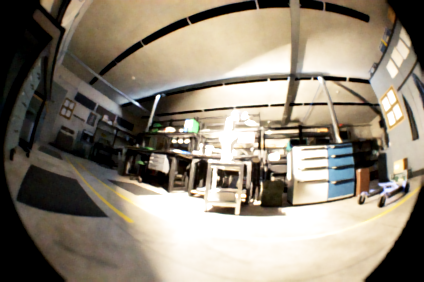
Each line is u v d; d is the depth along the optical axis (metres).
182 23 1.915
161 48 2.568
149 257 0.316
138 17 1.720
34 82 0.279
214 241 0.591
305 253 0.330
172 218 0.903
